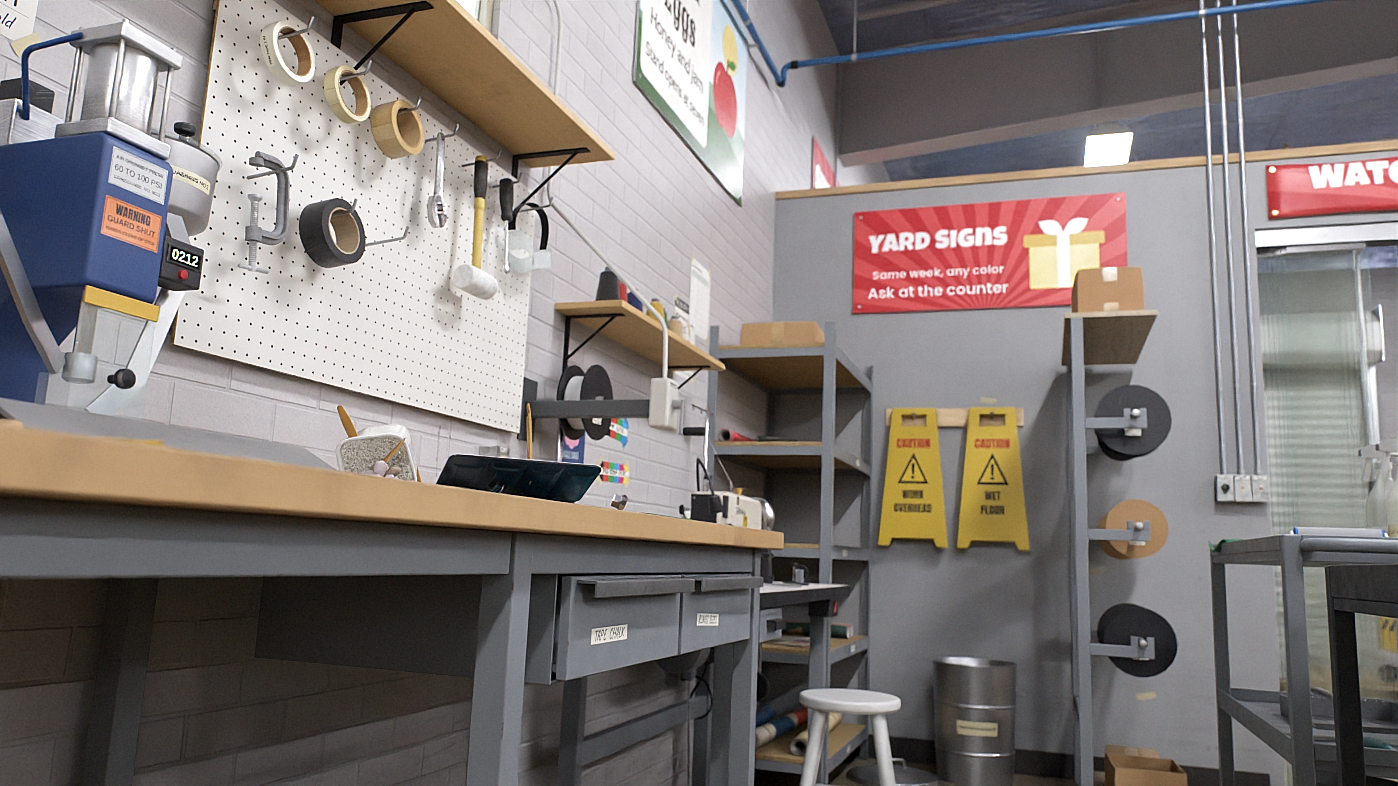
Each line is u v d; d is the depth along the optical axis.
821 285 4.772
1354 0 5.688
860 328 4.672
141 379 1.120
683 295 3.644
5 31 1.267
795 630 4.237
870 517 4.462
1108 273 3.534
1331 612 1.576
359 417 1.910
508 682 1.142
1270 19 5.820
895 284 4.640
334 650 1.393
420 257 2.065
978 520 4.284
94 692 1.332
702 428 2.351
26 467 0.565
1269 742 2.051
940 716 3.971
